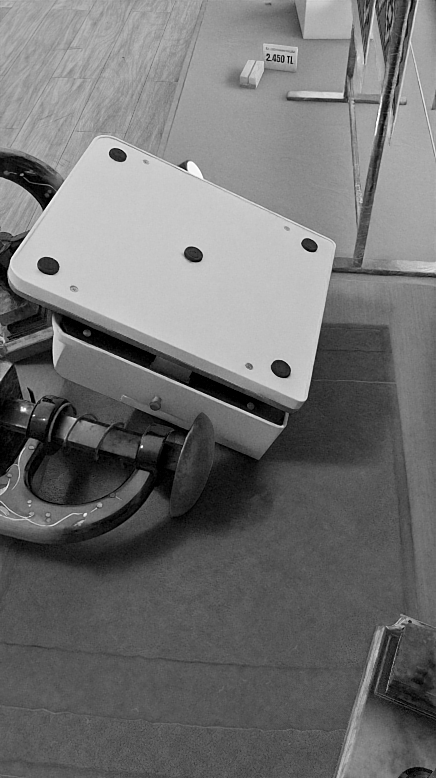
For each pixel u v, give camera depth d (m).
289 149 1.827
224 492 0.572
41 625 0.497
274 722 0.453
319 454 0.598
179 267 0.559
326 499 0.568
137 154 0.625
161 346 0.510
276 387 0.521
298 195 1.681
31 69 3.199
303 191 1.693
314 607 0.506
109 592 0.514
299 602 0.508
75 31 3.494
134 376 0.544
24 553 0.536
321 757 0.439
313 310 0.587
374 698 0.441
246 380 0.516
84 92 3.041
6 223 2.382
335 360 0.674
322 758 0.439
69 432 0.538
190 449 0.504
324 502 0.566
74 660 0.480
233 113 1.961
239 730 0.450
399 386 0.654
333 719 0.454
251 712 0.457
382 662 0.457
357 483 0.578
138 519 0.556
